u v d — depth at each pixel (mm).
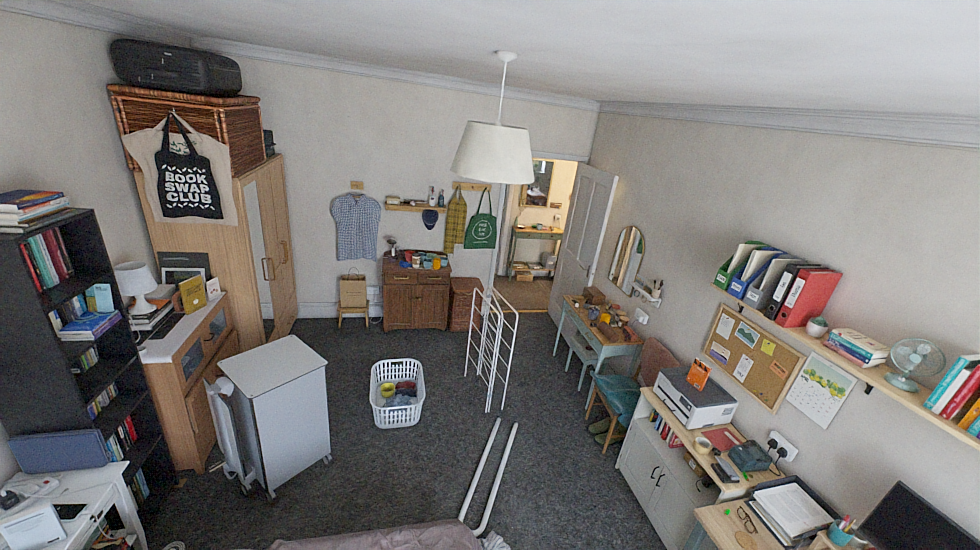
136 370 2045
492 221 4344
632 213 3574
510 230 5842
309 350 2455
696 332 2803
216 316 2679
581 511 2619
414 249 4306
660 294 3186
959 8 504
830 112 1845
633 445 2782
